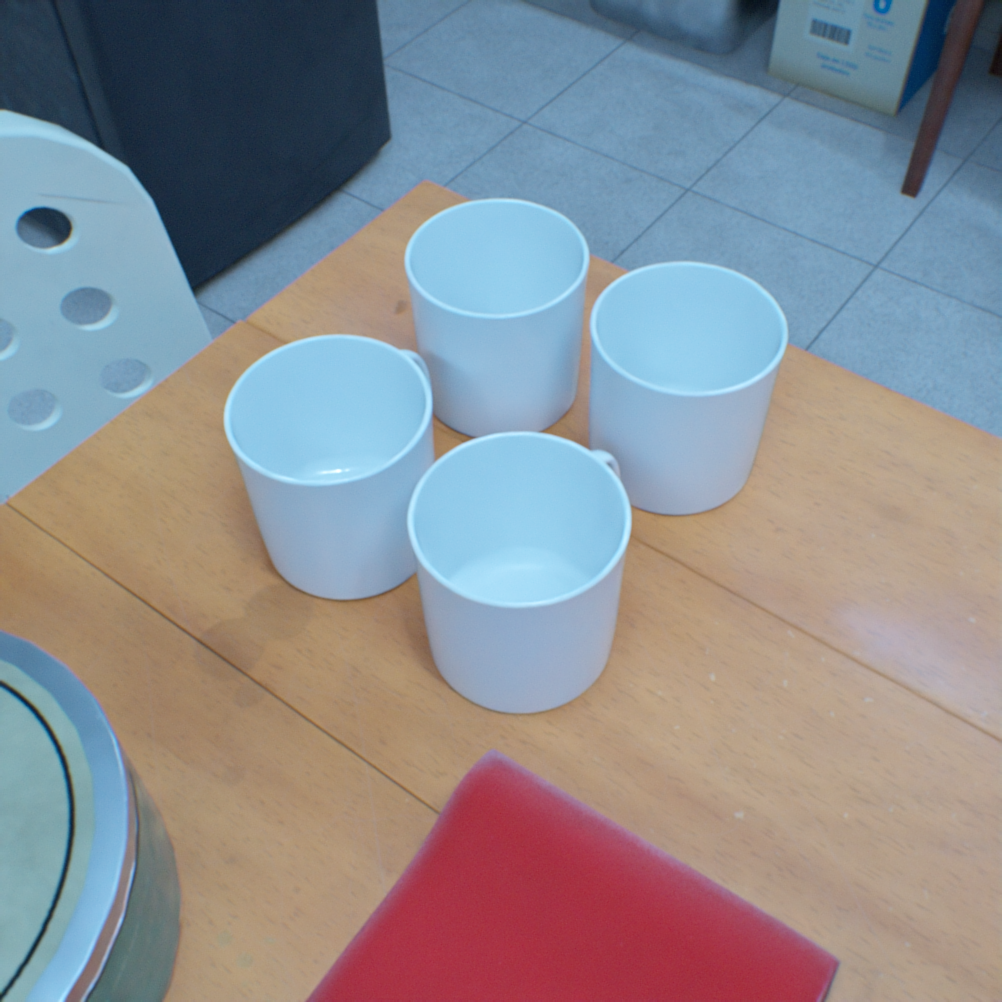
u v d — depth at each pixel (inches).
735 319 21.50
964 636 19.99
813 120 80.12
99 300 69.76
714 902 16.67
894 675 19.55
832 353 65.88
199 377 24.25
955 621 20.19
